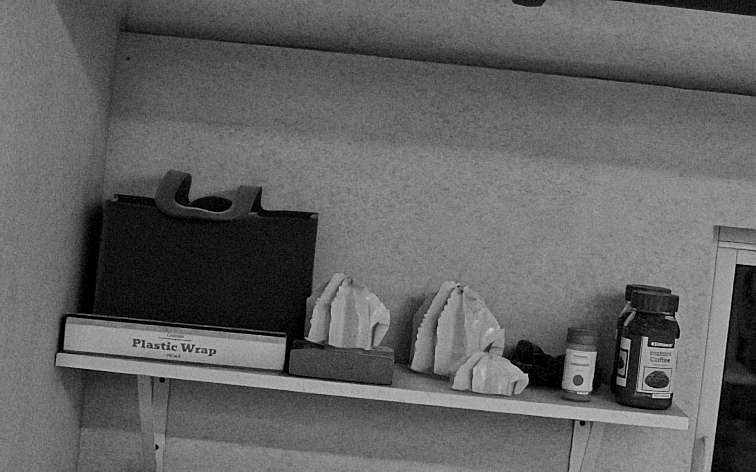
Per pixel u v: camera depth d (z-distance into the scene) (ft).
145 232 9.004
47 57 7.858
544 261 9.704
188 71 9.671
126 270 9.046
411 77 9.656
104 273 9.059
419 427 9.766
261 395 9.769
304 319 9.182
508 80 9.649
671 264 9.695
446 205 9.693
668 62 9.859
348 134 9.679
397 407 9.762
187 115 9.685
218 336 8.835
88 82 8.925
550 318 9.721
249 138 9.687
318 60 9.657
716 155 9.656
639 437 9.753
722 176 9.662
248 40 9.885
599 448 9.759
